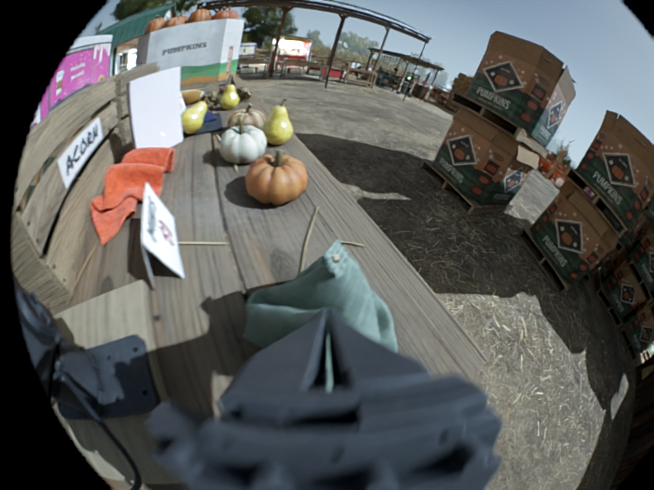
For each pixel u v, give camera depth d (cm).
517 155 182.6
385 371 5.0
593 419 76.1
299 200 32.3
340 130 310.6
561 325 156.1
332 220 31.2
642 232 158.5
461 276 163.2
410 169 273.7
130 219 19.6
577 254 170.2
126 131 28.3
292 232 27.6
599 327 173.8
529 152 193.4
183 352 13.8
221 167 33.0
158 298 15.8
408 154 312.9
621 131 89.7
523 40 109.9
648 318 124.2
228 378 14.1
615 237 129.7
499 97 163.8
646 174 73.5
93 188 16.1
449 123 728.8
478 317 139.2
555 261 198.2
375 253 29.2
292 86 523.4
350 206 34.6
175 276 18.2
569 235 179.1
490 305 150.2
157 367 11.1
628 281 175.1
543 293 181.6
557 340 141.0
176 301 16.6
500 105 166.5
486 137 188.7
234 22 69.0
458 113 214.5
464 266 172.4
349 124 344.5
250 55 984.0
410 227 186.8
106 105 16.1
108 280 13.3
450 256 175.9
